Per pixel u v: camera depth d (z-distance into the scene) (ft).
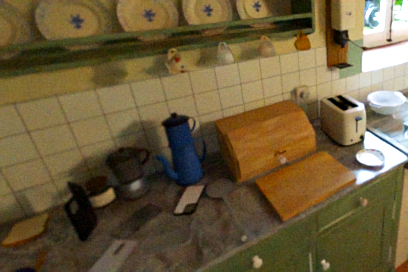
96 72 3.503
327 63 5.434
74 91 3.431
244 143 4.071
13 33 2.944
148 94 3.880
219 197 3.774
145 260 2.964
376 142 4.912
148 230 3.308
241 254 3.208
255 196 3.781
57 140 3.473
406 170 4.805
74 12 3.191
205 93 4.314
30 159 3.384
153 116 4.002
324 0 5.014
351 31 5.577
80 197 3.154
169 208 3.612
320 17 5.076
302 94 5.144
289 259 3.702
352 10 4.975
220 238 3.194
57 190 3.633
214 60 4.263
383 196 4.517
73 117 3.492
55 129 3.429
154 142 4.118
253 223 3.377
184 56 4.011
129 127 3.874
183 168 3.877
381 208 4.595
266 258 3.455
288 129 4.434
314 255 3.978
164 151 4.238
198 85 4.219
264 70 4.750
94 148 3.719
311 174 4.060
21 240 3.160
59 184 3.625
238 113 4.726
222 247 3.089
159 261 2.951
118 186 4.000
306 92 5.195
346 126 4.626
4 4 2.866
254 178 4.109
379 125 5.496
